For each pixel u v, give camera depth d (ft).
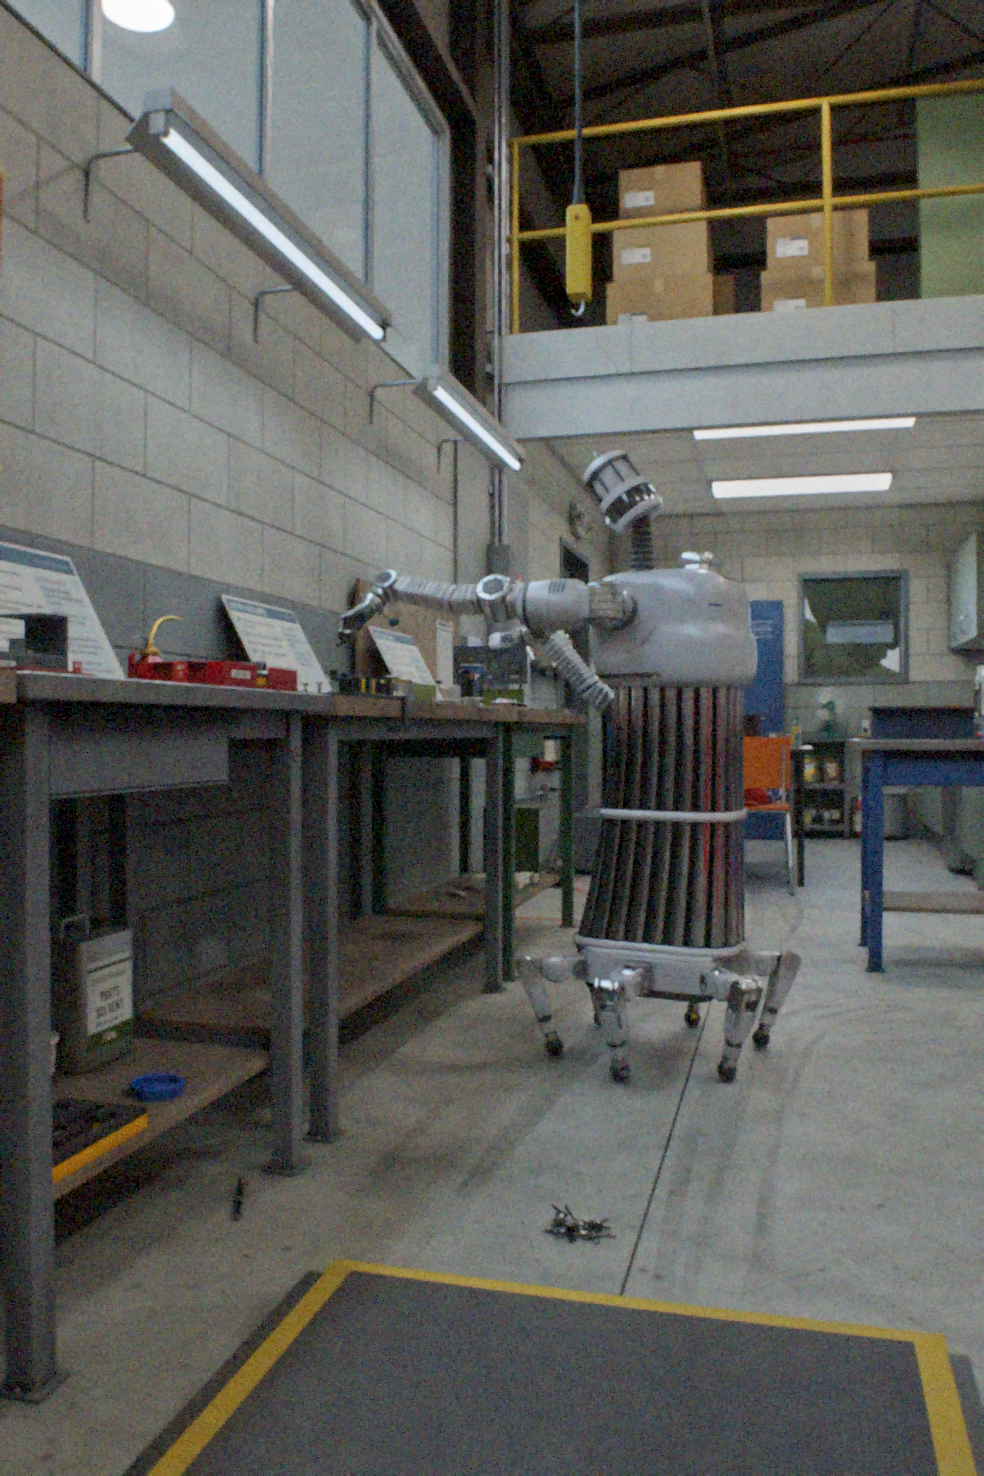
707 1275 5.542
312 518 11.586
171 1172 6.847
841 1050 9.499
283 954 6.857
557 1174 6.848
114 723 5.087
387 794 12.746
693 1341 4.873
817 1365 4.668
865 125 28.215
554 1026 9.352
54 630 5.741
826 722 28.621
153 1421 4.319
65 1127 5.318
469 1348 4.825
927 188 18.614
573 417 18.194
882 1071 8.895
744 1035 8.542
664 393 17.802
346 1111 7.993
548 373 18.234
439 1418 4.315
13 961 4.471
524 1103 8.175
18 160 7.083
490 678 14.230
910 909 12.646
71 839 7.256
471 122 17.938
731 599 8.931
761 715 28.052
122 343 8.252
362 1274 5.499
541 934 15.031
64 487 7.603
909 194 16.929
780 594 29.383
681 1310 5.161
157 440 8.729
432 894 13.756
